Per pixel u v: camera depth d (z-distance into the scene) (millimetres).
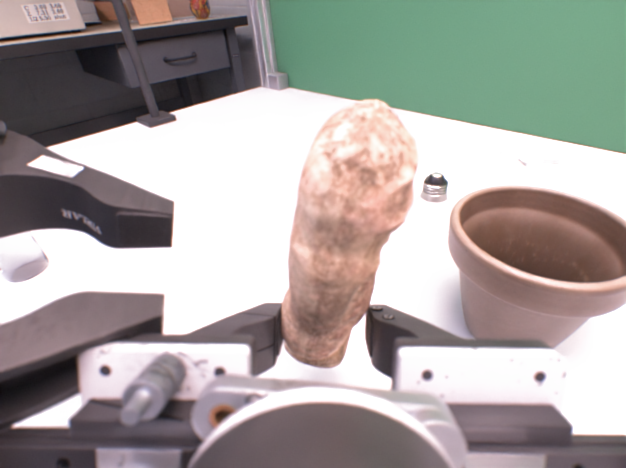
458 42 610
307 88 901
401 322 139
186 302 319
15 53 1081
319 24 786
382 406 64
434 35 631
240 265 357
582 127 546
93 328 89
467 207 259
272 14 865
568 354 258
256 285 332
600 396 232
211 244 388
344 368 258
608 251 232
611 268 224
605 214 236
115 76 1440
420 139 606
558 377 89
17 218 131
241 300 318
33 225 135
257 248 379
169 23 1410
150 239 138
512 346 94
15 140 136
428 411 70
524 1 523
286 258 363
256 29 880
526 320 214
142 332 98
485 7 559
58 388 91
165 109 2120
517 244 282
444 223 383
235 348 90
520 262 286
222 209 448
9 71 1640
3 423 84
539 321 210
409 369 89
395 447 54
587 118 537
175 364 85
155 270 357
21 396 88
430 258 352
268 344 141
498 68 587
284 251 372
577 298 183
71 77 1816
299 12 808
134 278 349
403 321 140
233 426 62
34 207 132
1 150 129
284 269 349
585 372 246
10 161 126
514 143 551
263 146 613
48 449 80
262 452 51
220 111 794
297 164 547
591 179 467
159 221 134
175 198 477
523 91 578
